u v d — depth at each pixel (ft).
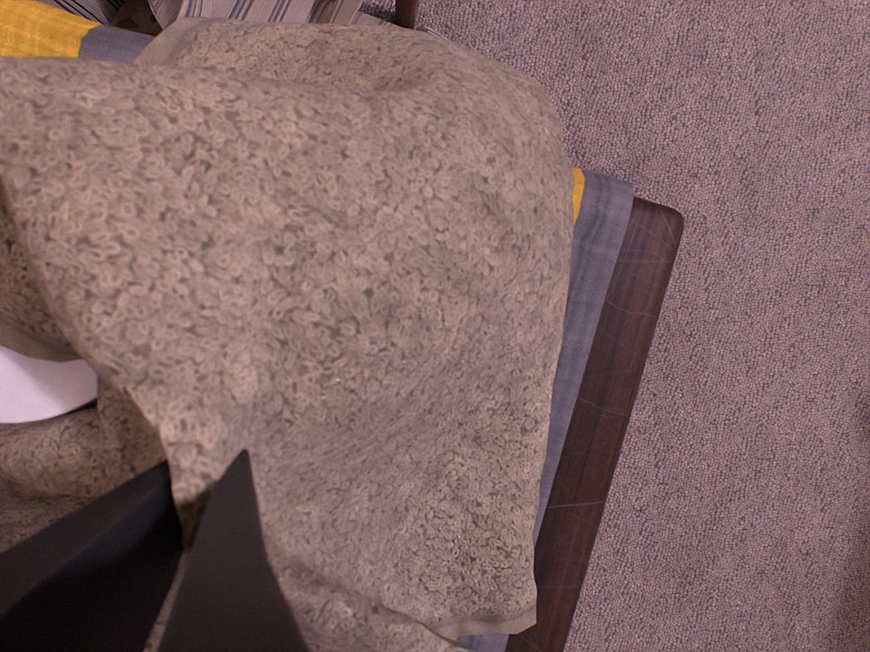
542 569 0.729
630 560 2.649
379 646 0.464
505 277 0.509
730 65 2.605
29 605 0.264
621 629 2.657
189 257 0.369
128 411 0.429
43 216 0.348
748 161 2.625
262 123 0.409
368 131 0.439
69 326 0.354
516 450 0.636
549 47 2.547
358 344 0.430
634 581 2.654
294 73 0.594
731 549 2.681
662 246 0.726
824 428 2.692
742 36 2.605
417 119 0.466
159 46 0.582
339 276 0.417
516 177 0.511
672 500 2.654
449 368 0.510
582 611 2.642
